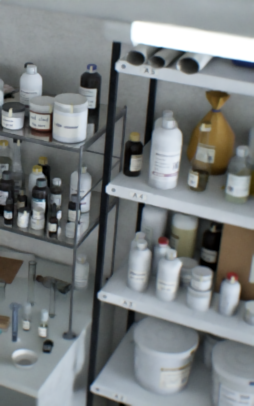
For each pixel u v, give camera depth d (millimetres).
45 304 3212
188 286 2802
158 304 2832
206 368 3153
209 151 2760
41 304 3211
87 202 3078
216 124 2752
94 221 3033
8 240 3583
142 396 3005
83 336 3118
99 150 3225
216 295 2888
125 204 3257
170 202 2653
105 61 3082
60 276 3390
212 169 2787
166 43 673
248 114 2906
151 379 2996
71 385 3111
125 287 2920
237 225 2772
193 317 2769
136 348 3021
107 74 3097
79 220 3001
